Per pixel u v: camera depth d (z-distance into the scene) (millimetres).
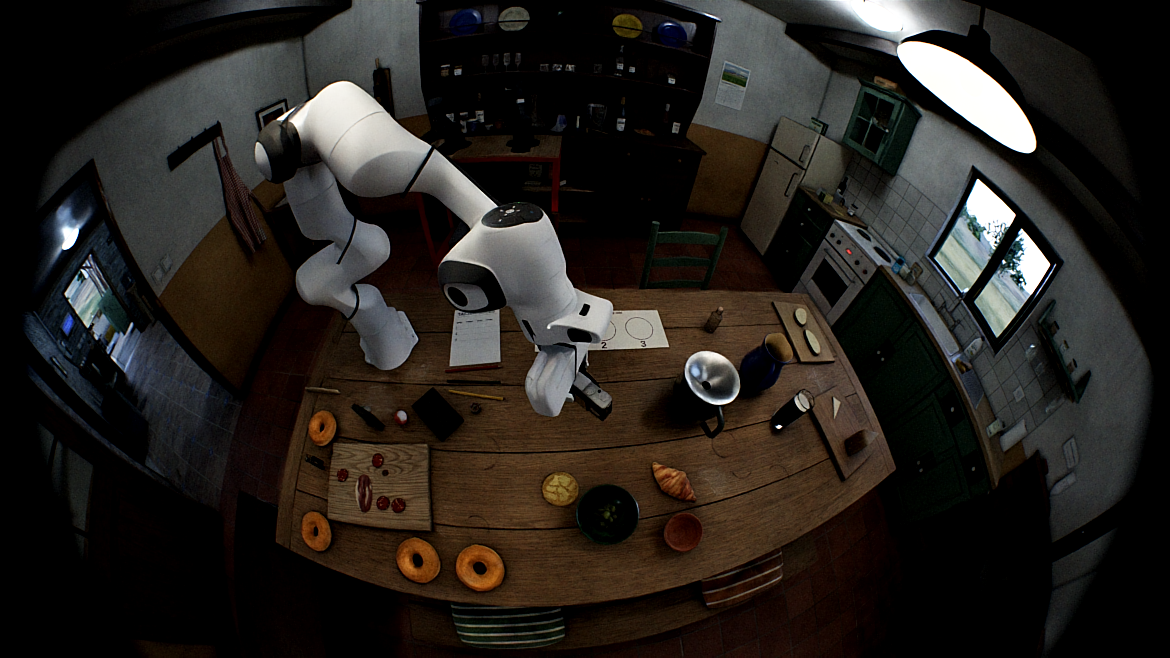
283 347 1410
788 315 1018
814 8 831
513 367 778
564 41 1630
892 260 1515
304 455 481
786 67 1732
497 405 699
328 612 434
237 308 1047
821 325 1033
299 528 348
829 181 2016
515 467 602
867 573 761
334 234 418
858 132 1559
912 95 891
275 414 1088
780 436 697
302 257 1768
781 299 1108
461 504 523
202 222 607
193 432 628
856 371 1565
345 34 1063
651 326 925
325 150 224
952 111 577
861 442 581
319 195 350
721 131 2319
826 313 1895
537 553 477
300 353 1420
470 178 389
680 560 482
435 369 740
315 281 432
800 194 2052
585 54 1732
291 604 274
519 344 831
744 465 640
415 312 861
